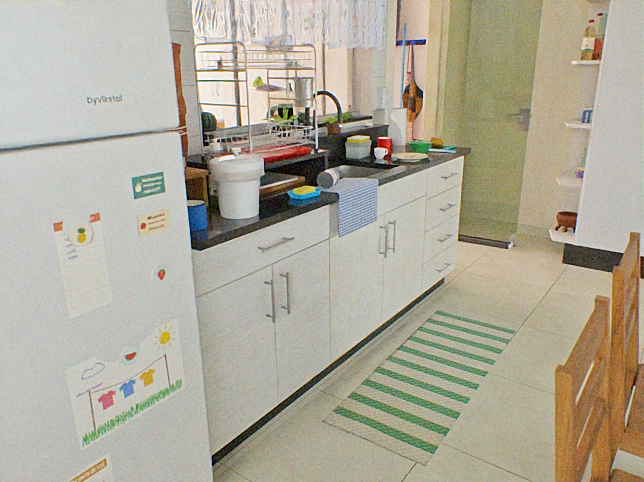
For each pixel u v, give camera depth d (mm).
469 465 1873
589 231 3551
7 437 1034
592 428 1092
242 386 1830
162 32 1153
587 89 3838
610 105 3286
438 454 1928
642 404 1478
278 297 1906
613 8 3147
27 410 1057
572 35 3824
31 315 1029
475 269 3656
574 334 2767
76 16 997
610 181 3396
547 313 3002
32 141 974
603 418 1202
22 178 969
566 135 4020
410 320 2938
